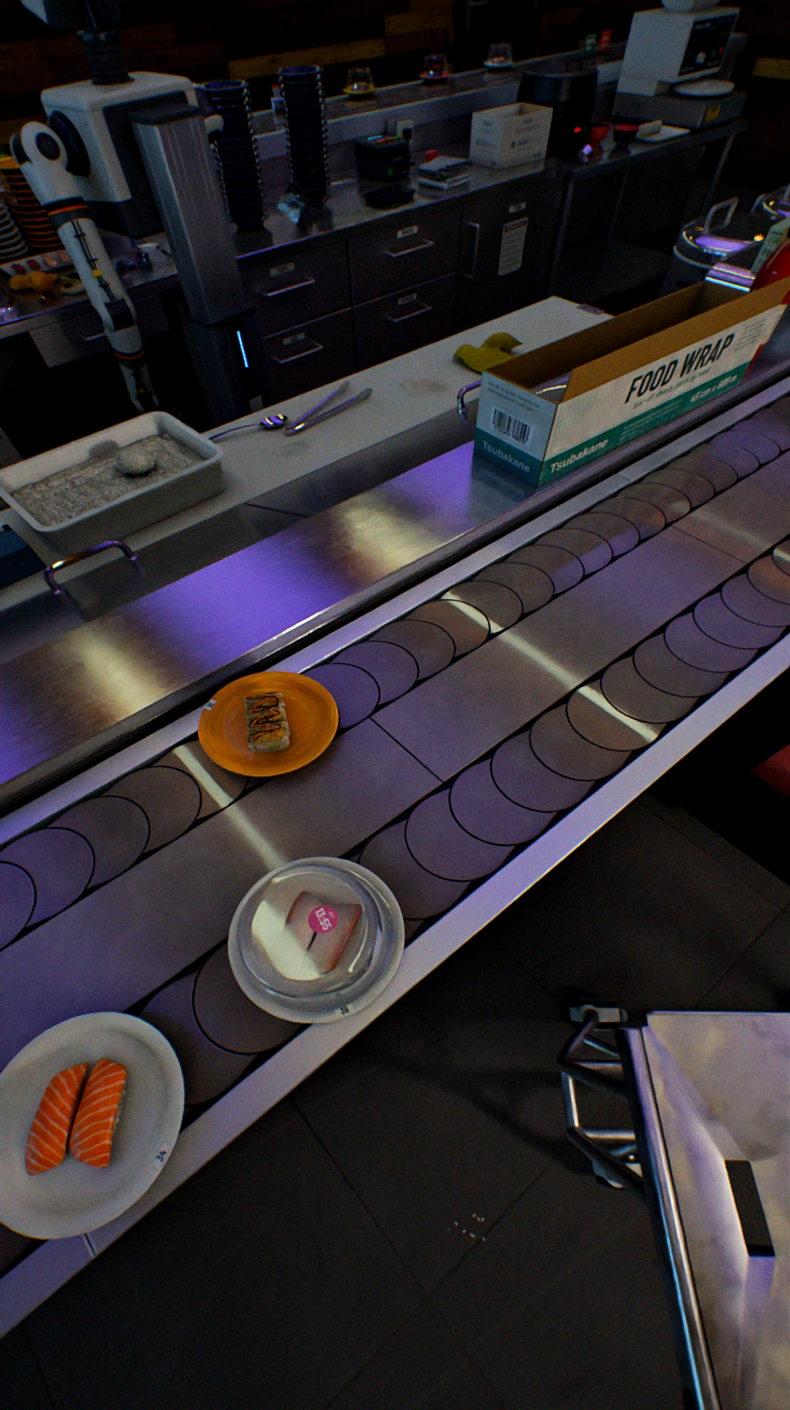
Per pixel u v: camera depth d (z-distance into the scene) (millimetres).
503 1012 1364
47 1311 1096
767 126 4492
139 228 1405
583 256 3501
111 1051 461
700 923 1466
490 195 2324
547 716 655
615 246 3580
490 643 715
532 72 2403
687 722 641
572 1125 1029
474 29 4436
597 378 726
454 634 730
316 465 1157
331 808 593
